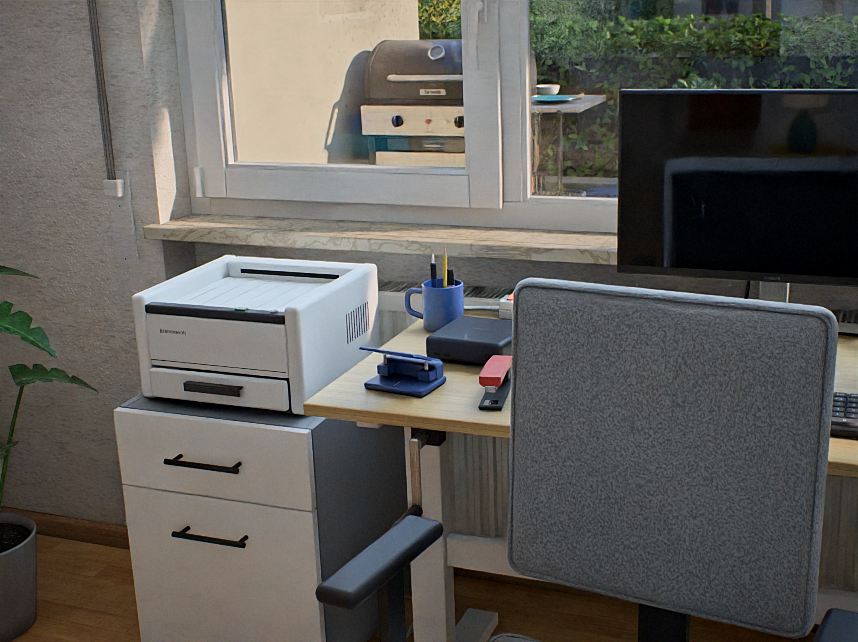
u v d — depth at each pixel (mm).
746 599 1513
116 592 2797
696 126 1995
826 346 1415
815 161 1940
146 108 2635
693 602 1554
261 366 2170
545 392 1603
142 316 2239
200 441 2205
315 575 2192
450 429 1821
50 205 2809
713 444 1502
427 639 2287
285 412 2188
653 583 1579
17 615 2599
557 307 1576
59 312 2890
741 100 1956
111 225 2759
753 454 1477
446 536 2226
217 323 2179
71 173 2760
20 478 3094
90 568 2917
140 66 2610
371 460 2383
